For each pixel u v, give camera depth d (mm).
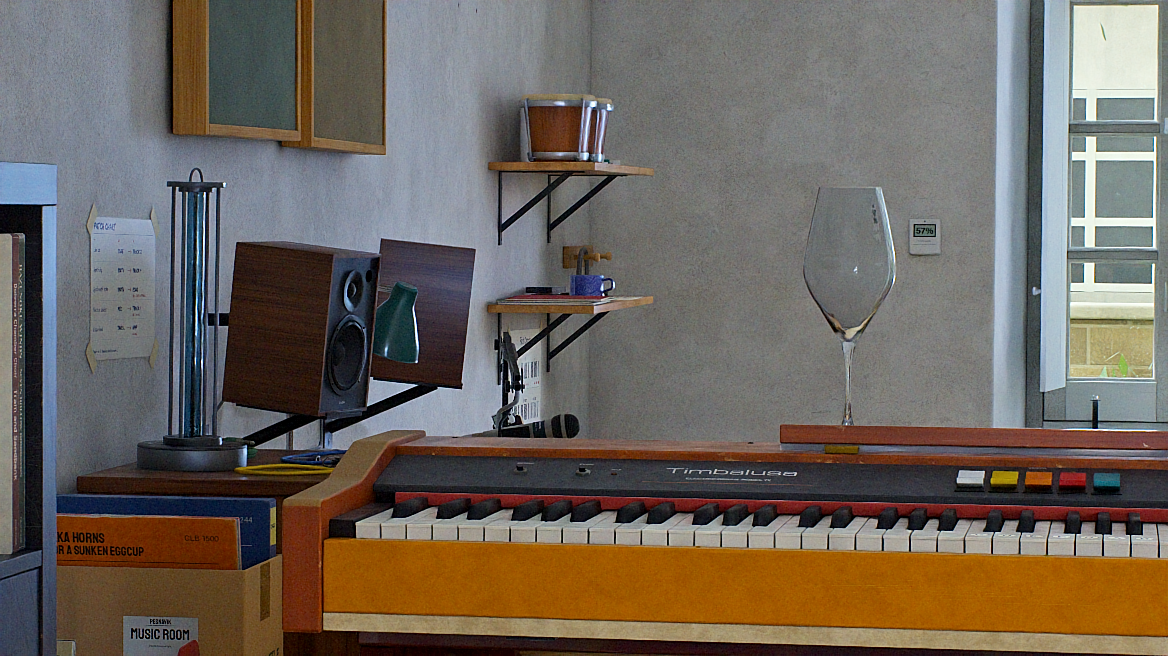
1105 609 2568
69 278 4361
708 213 8568
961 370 8462
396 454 2949
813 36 8498
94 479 4306
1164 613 2559
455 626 2667
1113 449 2955
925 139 8455
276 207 5425
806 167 8515
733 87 8542
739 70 8538
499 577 2657
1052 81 8556
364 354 4955
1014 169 8664
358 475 2838
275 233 5420
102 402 4509
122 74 4581
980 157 8431
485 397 7235
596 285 7579
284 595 2687
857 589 2603
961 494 2775
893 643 2602
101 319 4495
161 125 4770
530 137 7323
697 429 8596
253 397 4884
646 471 2871
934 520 2753
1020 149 8736
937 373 8474
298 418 4931
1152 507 2738
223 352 5115
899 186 8473
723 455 2894
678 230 8584
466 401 7025
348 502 2774
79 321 4405
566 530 2671
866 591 2602
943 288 8462
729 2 8535
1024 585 2579
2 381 3016
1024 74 8769
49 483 3082
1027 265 8883
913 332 8481
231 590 3896
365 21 5774
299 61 5314
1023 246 8801
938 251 8442
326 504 2697
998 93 8444
